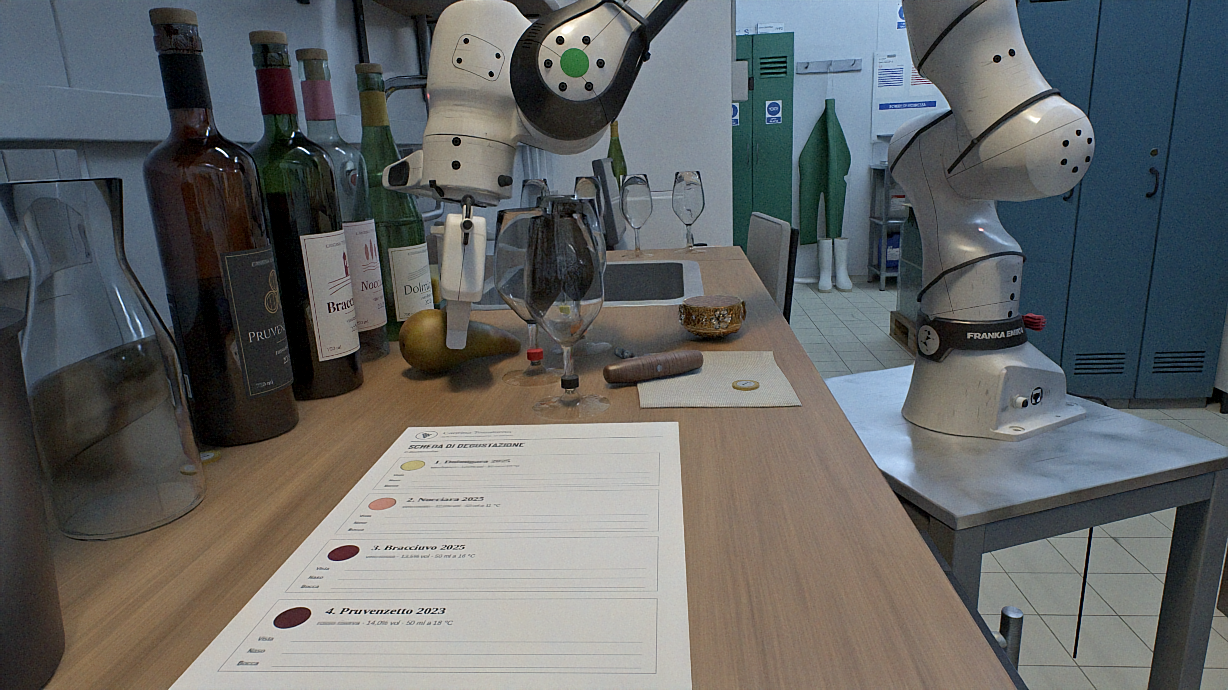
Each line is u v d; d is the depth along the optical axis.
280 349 0.567
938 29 0.790
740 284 1.094
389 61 1.267
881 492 0.432
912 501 0.768
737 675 0.289
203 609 0.350
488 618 0.331
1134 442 0.852
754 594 0.340
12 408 0.283
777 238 2.148
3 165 0.483
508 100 0.682
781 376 0.650
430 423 0.581
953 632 0.308
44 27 0.575
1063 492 0.744
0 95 0.512
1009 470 0.797
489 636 0.318
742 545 0.382
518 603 0.341
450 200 0.691
